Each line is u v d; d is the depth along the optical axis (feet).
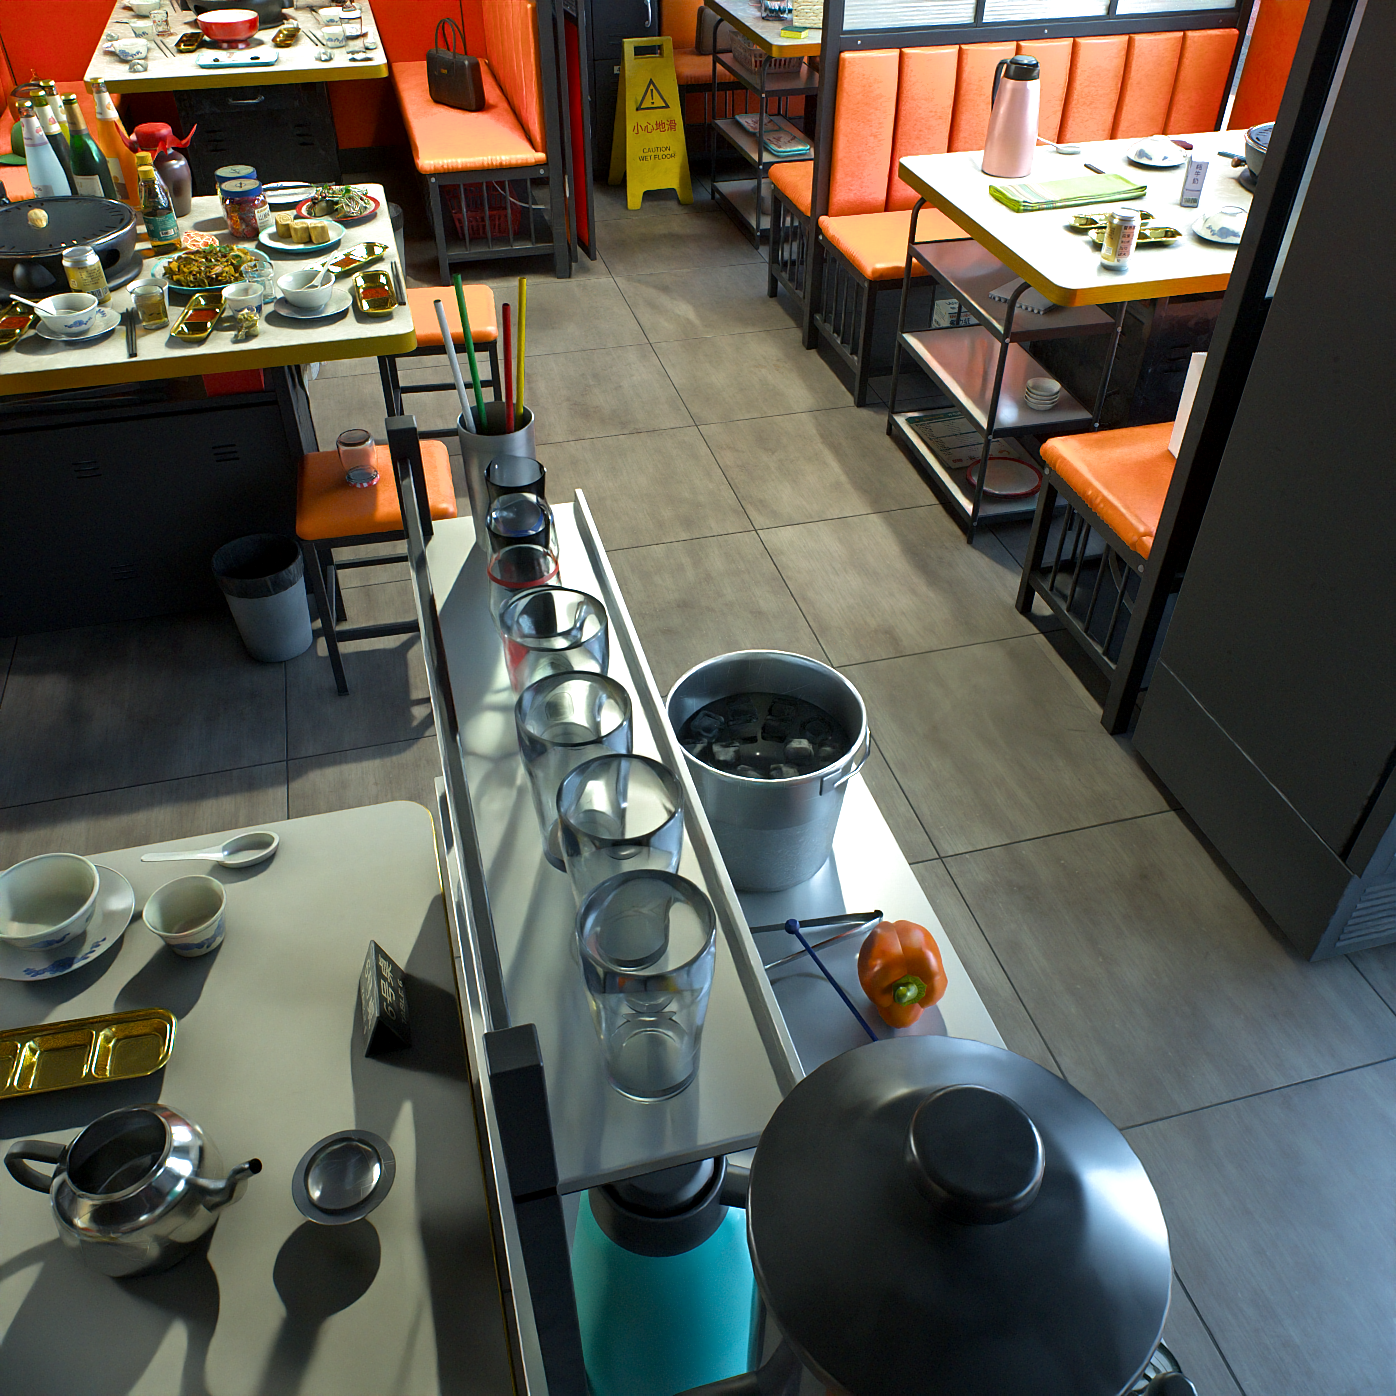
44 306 7.558
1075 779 8.187
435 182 13.756
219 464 8.641
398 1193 3.368
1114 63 12.053
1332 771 6.438
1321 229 5.886
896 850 4.041
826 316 12.804
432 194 13.828
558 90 13.826
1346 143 5.652
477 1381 3.001
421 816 4.469
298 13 14.641
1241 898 7.403
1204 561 7.192
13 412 8.267
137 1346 3.059
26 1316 3.113
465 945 3.527
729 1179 2.314
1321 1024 6.718
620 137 16.904
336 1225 3.299
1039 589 9.258
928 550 10.296
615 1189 2.268
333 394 12.433
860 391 12.153
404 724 8.578
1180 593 7.473
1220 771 7.381
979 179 10.039
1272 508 6.549
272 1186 3.382
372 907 4.141
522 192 16.164
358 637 8.541
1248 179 9.887
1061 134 12.407
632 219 16.388
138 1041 3.734
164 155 8.985
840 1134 1.305
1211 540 7.096
